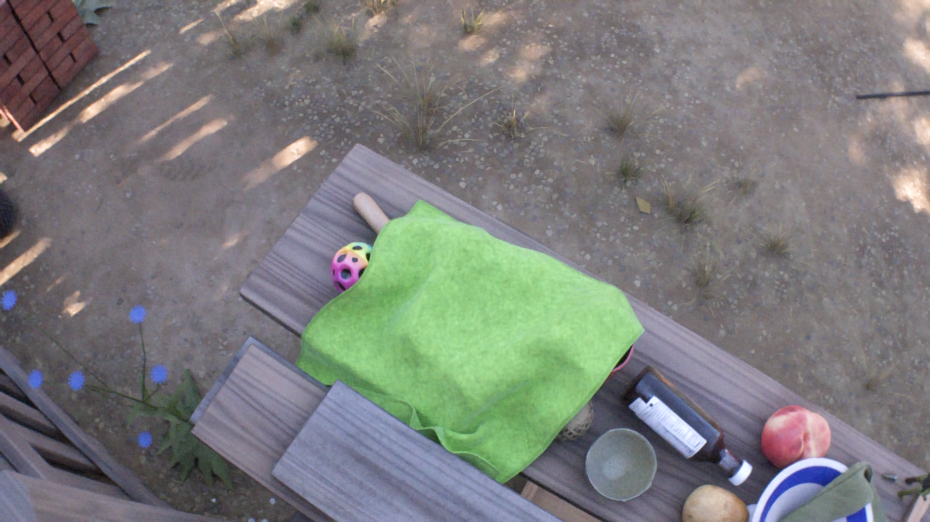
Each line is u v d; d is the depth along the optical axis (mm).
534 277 806
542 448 768
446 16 2072
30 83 1765
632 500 758
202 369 1555
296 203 1760
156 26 2041
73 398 1498
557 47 2033
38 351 1544
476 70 1976
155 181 1777
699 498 712
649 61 2030
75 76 1946
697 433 736
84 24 1856
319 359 851
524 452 777
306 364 869
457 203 923
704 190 1828
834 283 1717
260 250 1698
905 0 2344
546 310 790
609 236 1752
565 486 764
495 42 2030
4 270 1638
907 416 1544
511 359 759
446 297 813
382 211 894
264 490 1439
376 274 812
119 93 1914
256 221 1733
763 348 1628
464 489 715
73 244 1683
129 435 1471
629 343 742
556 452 782
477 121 1894
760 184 1801
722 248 1750
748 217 1797
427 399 795
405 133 1838
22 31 1626
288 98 1910
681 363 835
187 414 1495
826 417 804
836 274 1730
